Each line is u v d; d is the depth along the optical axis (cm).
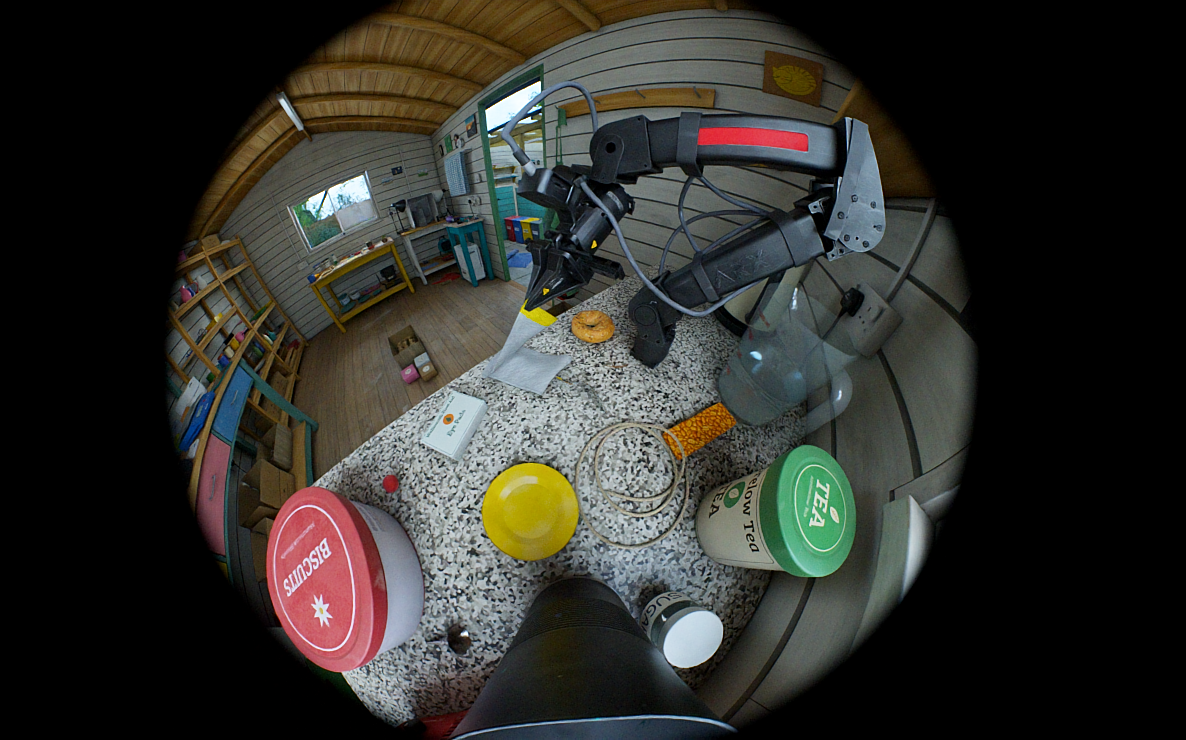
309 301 169.4
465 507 20.2
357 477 20.3
